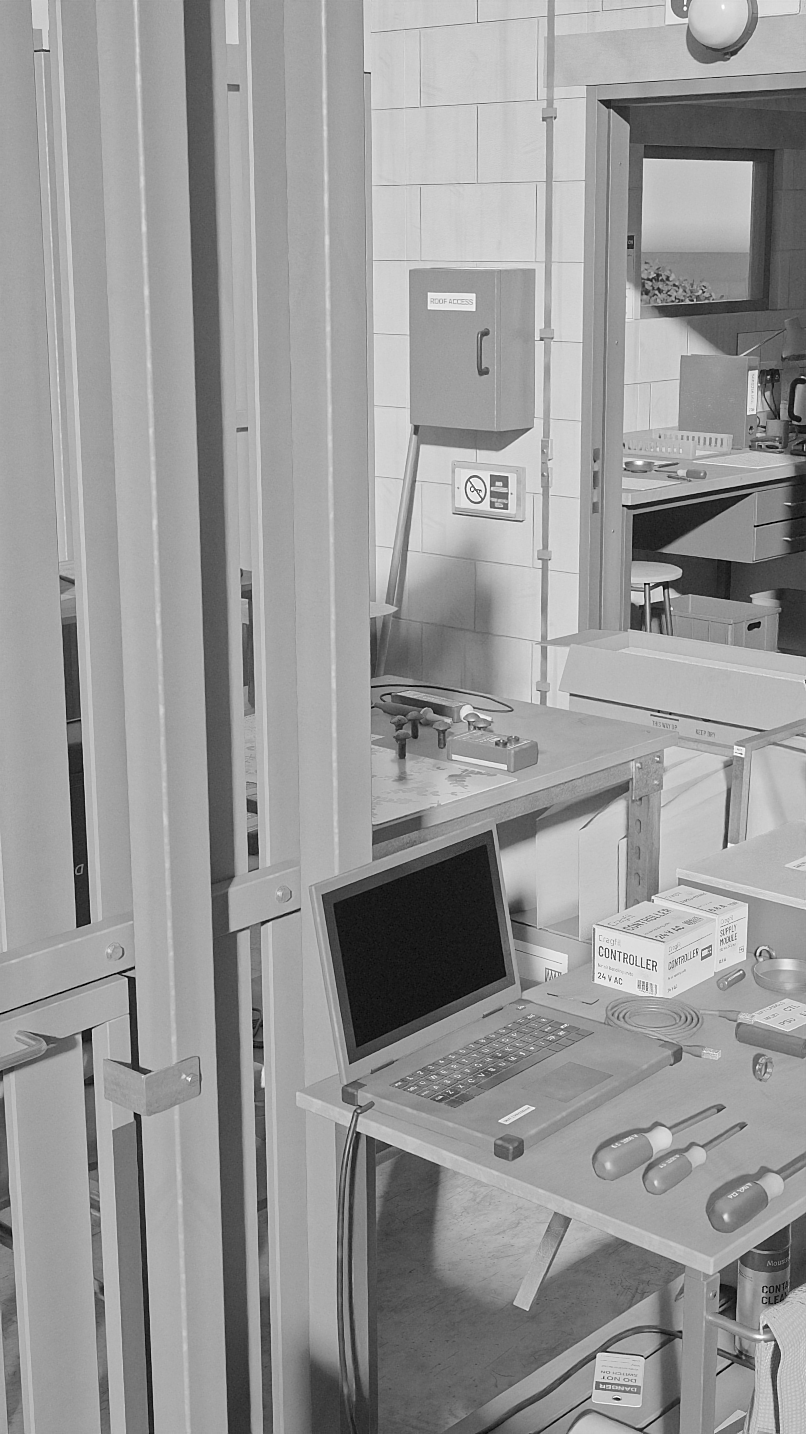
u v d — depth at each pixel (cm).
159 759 196.9
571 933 390.1
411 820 302.2
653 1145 199.2
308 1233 232.4
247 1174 228.5
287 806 223.6
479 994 230.7
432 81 595.1
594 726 355.8
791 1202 191.5
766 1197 188.8
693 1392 190.0
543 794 328.8
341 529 209.7
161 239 185.8
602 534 589.2
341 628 212.1
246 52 202.1
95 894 205.5
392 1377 302.2
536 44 567.0
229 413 207.7
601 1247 339.9
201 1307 213.1
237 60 583.1
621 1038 225.4
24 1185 204.1
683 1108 211.9
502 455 603.2
